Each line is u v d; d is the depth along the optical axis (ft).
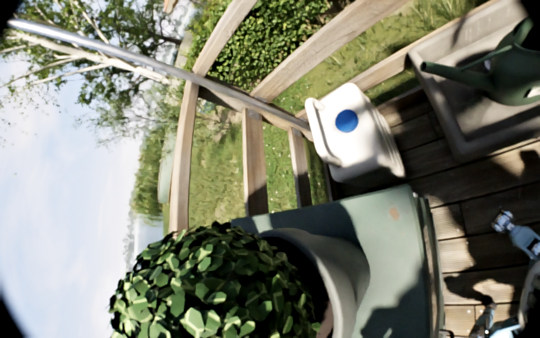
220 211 10.924
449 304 1.643
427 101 2.313
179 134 1.653
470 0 2.430
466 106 1.295
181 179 1.420
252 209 1.940
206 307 0.253
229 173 10.501
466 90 1.292
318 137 1.643
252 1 1.057
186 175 1.460
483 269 1.448
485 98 1.148
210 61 1.541
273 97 2.309
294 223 1.061
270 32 6.305
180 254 0.303
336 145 1.855
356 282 0.497
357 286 0.493
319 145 1.618
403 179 2.339
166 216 27.512
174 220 1.328
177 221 1.297
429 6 3.098
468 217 1.716
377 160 1.515
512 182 1.341
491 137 0.931
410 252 0.570
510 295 1.085
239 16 1.160
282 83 2.071
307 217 0.995
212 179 12.044
